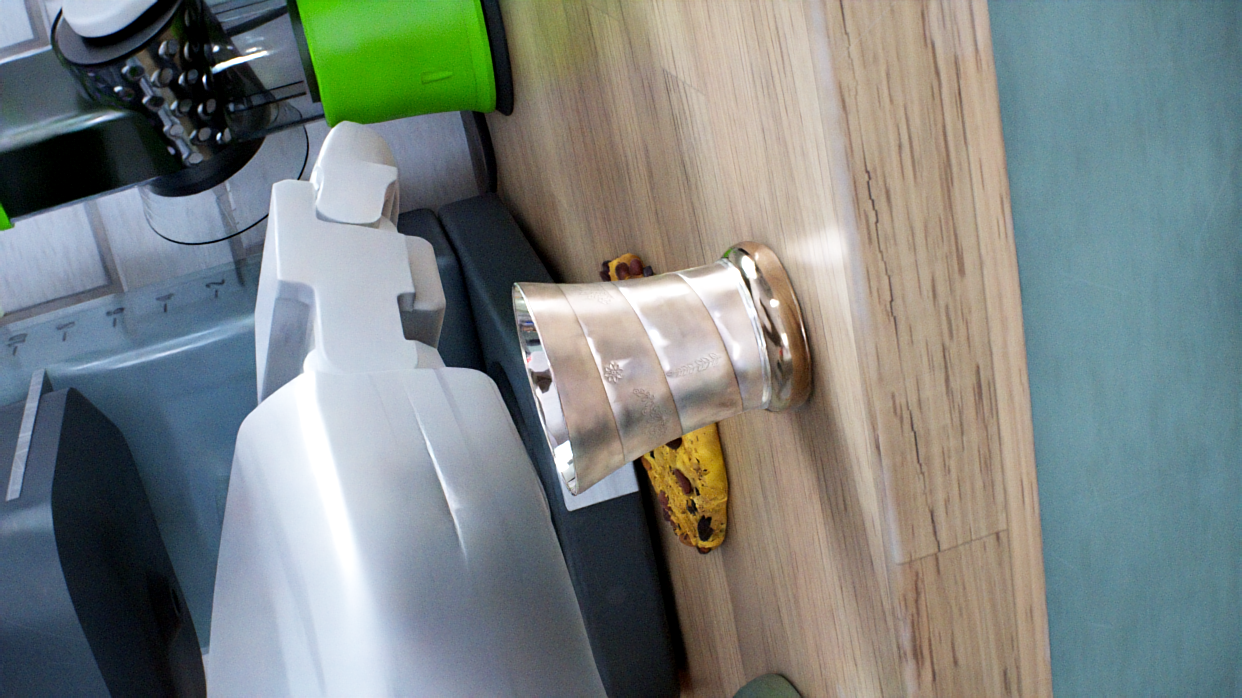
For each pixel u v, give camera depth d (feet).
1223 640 1.314
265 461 0.680
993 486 1.123
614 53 1.577
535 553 0.646
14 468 2.073
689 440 1.587
